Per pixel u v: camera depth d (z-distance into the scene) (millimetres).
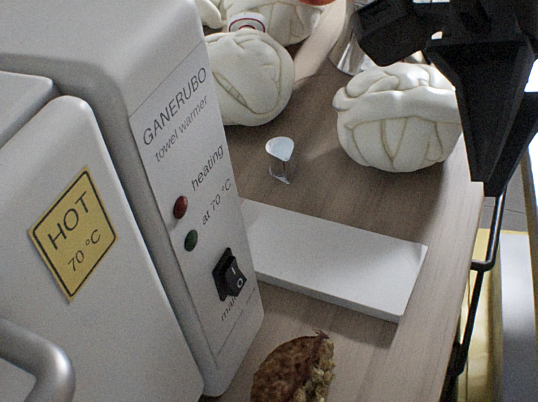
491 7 337
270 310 450
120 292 240
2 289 177
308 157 573
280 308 451
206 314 326
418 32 397
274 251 477
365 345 417
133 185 244
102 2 249
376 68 526
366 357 410
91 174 207
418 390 385
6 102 200
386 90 497
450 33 349
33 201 183
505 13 304
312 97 644
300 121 615
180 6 244
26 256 184
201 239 302
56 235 196
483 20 328
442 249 470
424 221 495
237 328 374
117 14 237
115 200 224
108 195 219
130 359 258
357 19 399
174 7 241
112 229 226
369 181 538
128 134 228
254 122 586
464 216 492
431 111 481
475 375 1061
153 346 275
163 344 284
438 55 331
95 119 208
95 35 226
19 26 245
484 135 328
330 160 566
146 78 228
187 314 312
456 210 499
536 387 921
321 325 435
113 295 236
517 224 1591
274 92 575
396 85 498
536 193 550
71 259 206
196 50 257
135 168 238
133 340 257
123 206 230
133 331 256
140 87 226
